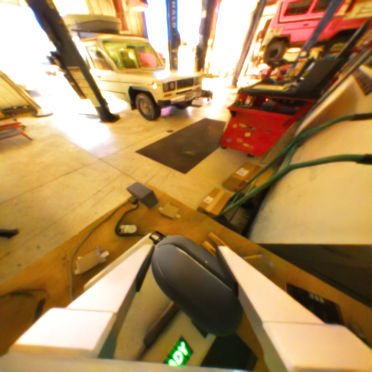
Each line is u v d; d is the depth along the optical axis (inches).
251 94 50.59
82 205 56.00
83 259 11.57
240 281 2.18
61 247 13.30
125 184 64.79
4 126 115.22
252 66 314.18
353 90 53.00
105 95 138.58
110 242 13.55
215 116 135.27
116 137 104.28
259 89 51.38
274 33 198.36
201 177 67.23
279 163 72.94
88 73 95.81
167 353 6.03
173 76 95.52
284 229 26.37
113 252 12.84
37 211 54.30
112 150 89.45
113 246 13.25
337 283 23.80
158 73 101.83
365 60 72.98
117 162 78.84
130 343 6.10
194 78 111.19
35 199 59.08
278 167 68.18
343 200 19.23
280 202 36.81
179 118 133.43
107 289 2.02
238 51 438.72
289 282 10.83
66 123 130.59
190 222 14.98
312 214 22.63
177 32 123.48
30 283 11.19
